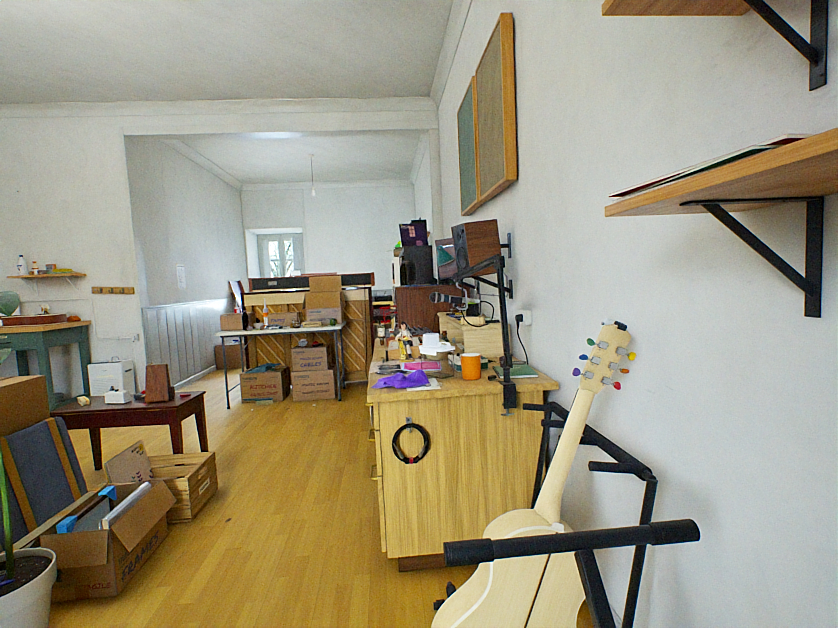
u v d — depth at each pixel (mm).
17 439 2075
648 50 1043
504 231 2346
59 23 2984
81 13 2890
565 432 1100
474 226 2128
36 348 3836
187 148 5660
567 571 1040
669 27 965
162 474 2471
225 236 7040
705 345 908
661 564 1102
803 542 713
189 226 5738
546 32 1642
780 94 710
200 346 5842
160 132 4358
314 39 3328
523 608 1035
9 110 4215
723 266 849
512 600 1032
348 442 3173
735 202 645
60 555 1624
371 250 8177
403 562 1731
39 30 3052
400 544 1712
